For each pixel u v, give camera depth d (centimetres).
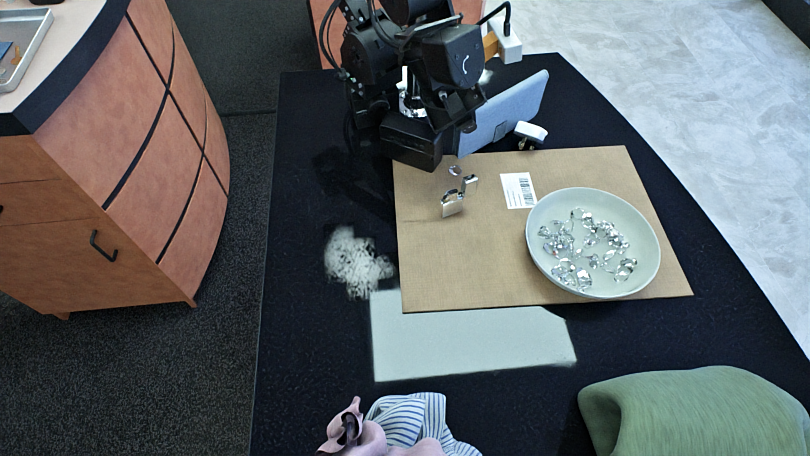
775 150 201.7
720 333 61.3
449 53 54.9
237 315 161.4
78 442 139.0
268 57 244.5
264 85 231.6
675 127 210.6
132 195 118.9
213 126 175.3
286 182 77.1
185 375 149.8
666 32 251.7
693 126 210.8
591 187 75.1
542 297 64.1
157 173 128.3
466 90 66.8
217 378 149.1
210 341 156.2
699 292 64.7
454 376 58.5
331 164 79.3
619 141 81.4
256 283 168.4
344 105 87.8
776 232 177.8
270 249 69.7
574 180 76.0
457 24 58.5
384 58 70.9
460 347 60.7
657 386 47.2
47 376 150.4
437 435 47.3
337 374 58.9
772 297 162.5
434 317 63.1
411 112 85.8
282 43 251.4
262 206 188.4
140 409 144.1
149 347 155.3
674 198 74.1
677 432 42.7
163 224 133.4
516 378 58.3
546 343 60.8
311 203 74.6
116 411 143.9
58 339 157.4
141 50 121.1
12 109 82.3
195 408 144.0
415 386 57.9
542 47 246.1
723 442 42.5
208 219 159.9
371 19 67.3
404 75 92.6
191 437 139.2
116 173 112.3
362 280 66.5
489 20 64.8
